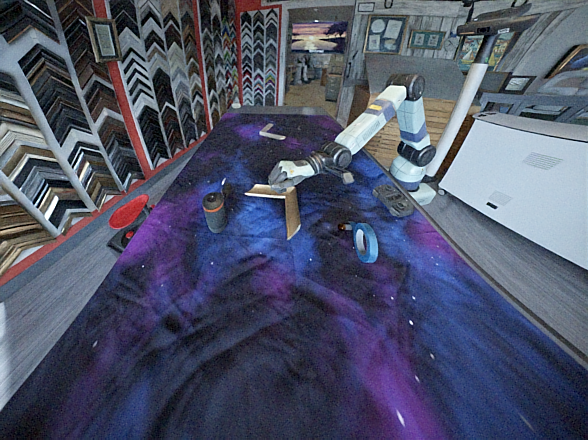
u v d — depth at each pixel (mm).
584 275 854
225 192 562
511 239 991
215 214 419
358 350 224
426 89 1603
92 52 999
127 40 1236
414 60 1885
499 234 1025
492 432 187
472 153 1196
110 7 1047
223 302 298
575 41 1487
